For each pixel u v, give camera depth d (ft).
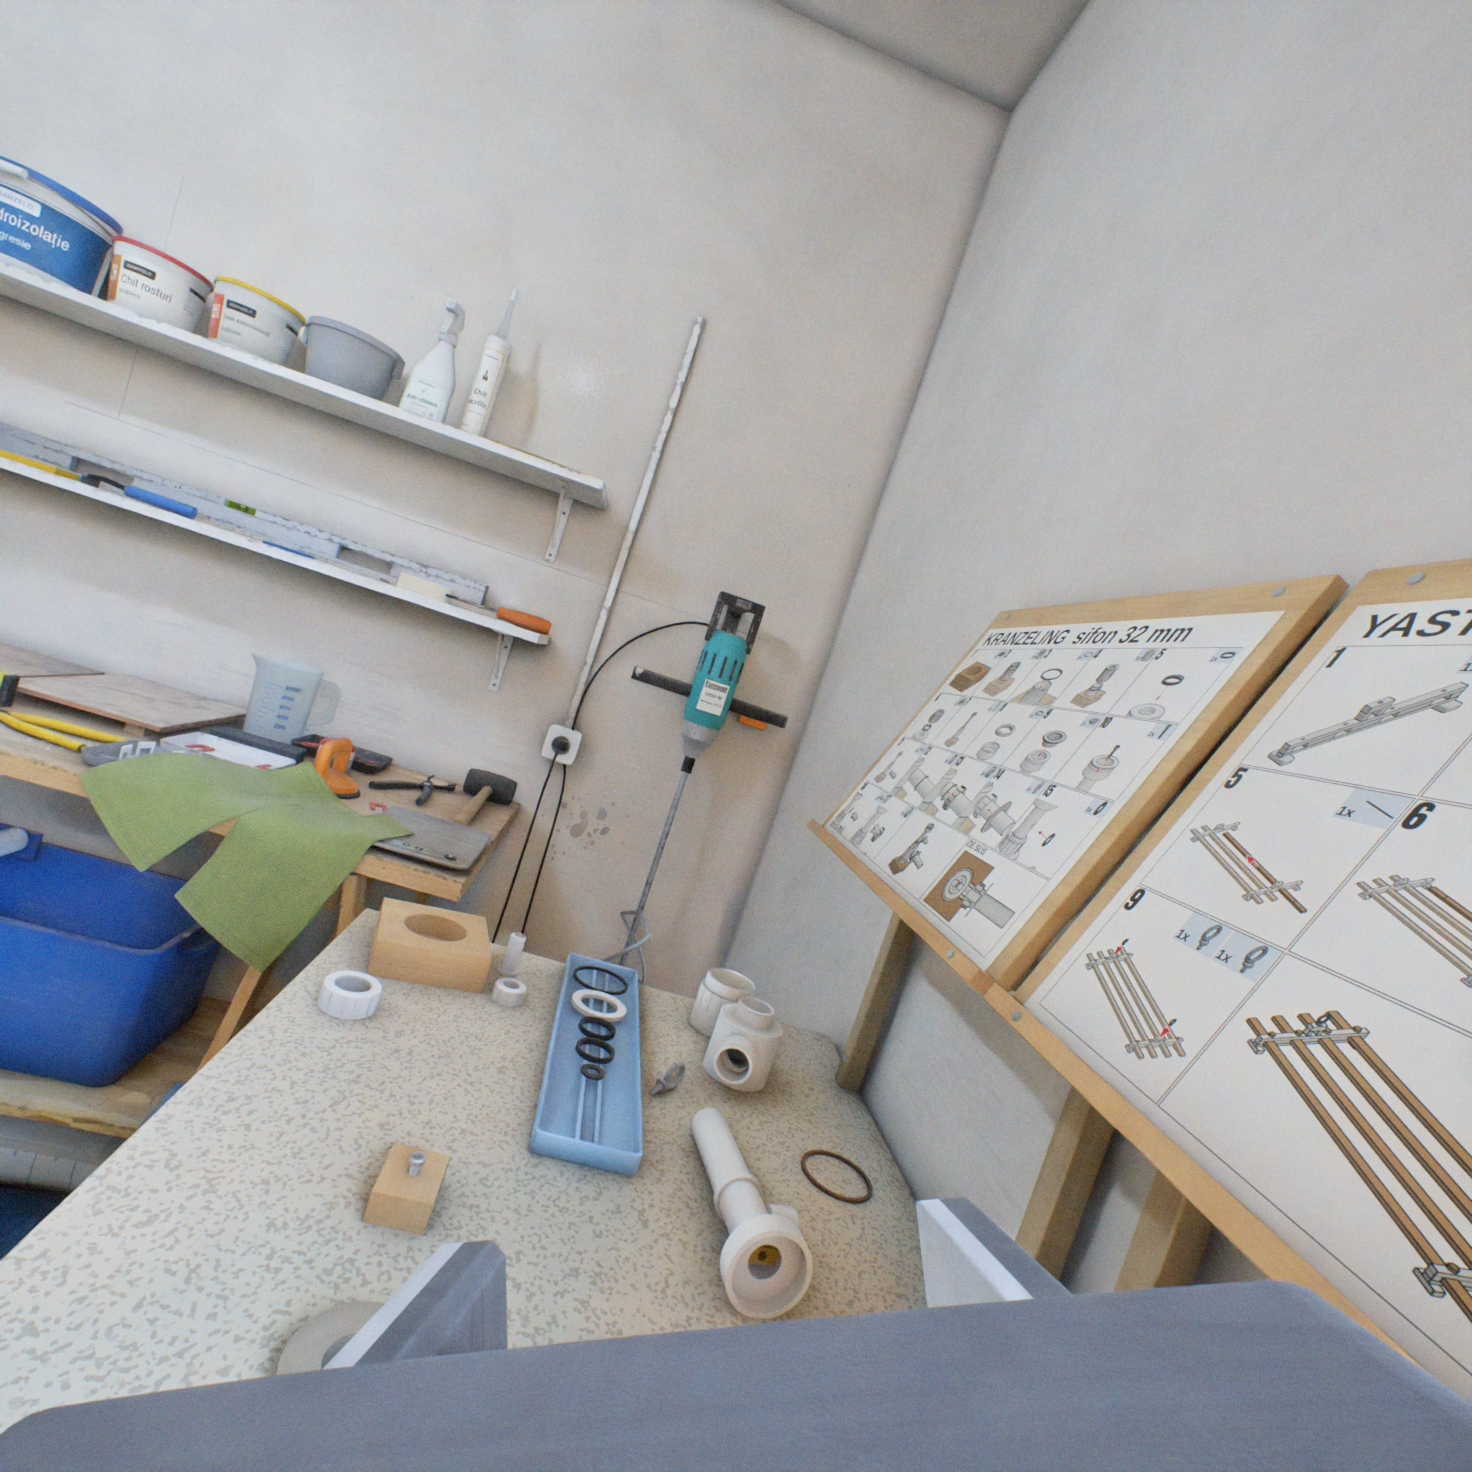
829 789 4.722
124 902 4.836
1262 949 1.148
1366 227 1.924
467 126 5.168
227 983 5.504
